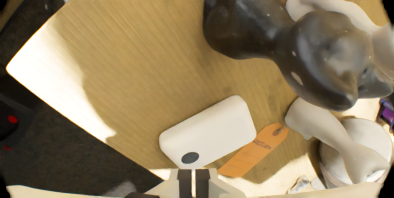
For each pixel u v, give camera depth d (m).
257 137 0.234
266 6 0.082
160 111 0.173
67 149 1.255
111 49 0.130
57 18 0.110
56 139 1.184
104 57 0.132
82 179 1.470
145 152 0.198
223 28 0.106
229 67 0.165
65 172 1.377
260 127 0.225
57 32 0.114
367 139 0.216
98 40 0.125
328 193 0.073
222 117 0.170
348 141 0.159
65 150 1.256
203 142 0.179
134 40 0.131
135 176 1.610
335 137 0.167
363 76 0.052
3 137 0.908
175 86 0.162
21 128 0.887
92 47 0.126
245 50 0.098
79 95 0.143
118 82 0.146
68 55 0.124
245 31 0.090
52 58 0.122
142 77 0.149
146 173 1.623
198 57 0.152
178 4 0.125
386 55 0.079
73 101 0.145
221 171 0.258
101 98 0.150
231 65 0.164
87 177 1.470
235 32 0.096
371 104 0.280
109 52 0.131
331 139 0.170
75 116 0.153
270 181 0.325
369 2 0.162
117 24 0.122
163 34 0.134
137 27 0.127
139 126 0.176
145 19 0.125
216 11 0.113
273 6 0.082
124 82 0.147
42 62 0.121
